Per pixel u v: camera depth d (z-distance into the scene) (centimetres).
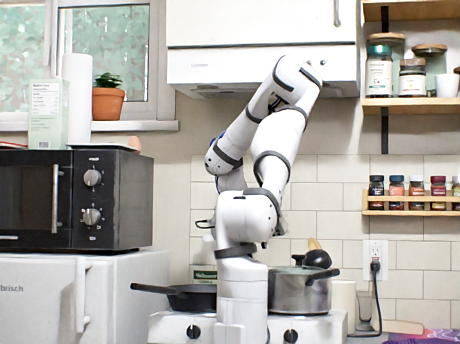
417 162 230.4
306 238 235.3
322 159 235.7
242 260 144.8
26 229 202.1
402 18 231.1
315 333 184.4
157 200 245.3
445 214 221.5
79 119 224.4
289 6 208.2
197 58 214.2
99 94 246.8
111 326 187.9
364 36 236.2
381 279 230.0
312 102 171.0
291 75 173.1
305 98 171.7
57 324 186.4
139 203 217.0
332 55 207.3
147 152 246.8
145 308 213.9
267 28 209.0
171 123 242.8
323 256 207.7
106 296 185.2
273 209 145.8
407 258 229.3
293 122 162.3
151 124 244.0
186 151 244.5
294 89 174.0
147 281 215.7
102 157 199.3
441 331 221.3
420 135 231.4
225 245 145.3
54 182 196.7
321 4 206.6
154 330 191.6
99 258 192.2
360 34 233.7
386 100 212.1
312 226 235.1
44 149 202.7
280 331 186.0
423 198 222.9
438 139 230.3
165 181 245.2
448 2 212.9
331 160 235.2
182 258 242.7
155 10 257.7
